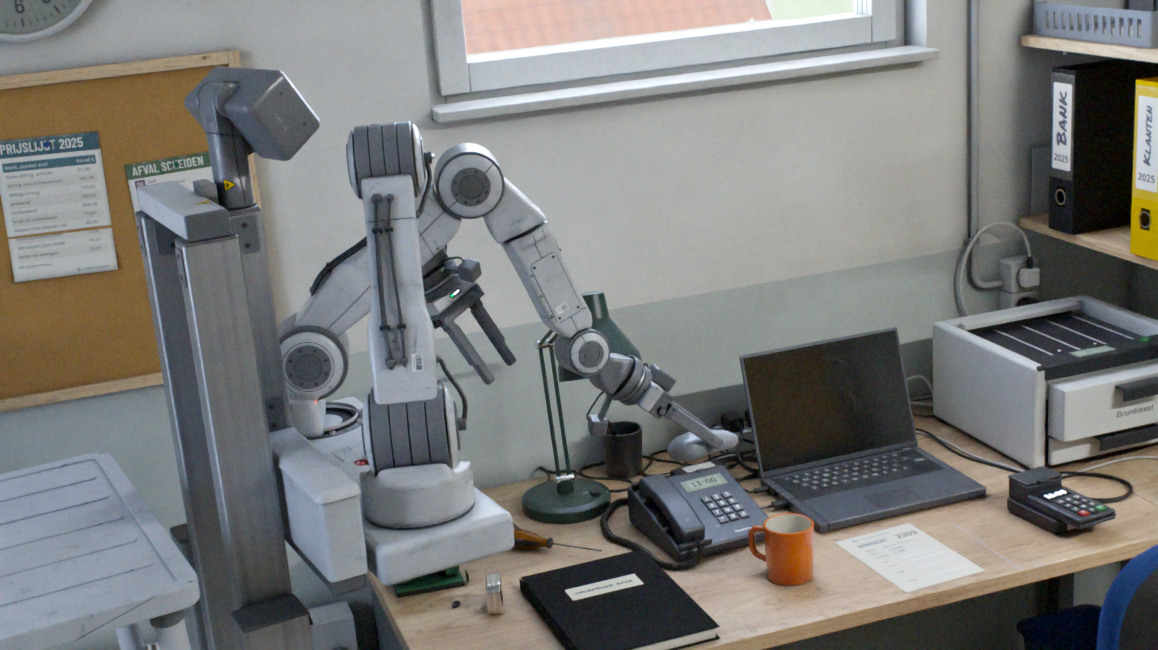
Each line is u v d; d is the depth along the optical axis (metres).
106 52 2.430
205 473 1.929
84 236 2.480
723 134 2.820
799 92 2.848
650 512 2.552
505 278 2.753
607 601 2.315
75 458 2.007
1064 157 2.877
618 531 2.612
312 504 1.673
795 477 2.726
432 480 1.714
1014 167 3.047
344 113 2.580
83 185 2.457
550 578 2.407
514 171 2.705
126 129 2.458
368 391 2.724
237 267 1.680
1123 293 3.218
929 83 2.934
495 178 1.991
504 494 2.810
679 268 2.862
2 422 2.528
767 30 2.851
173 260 1.846
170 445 2.631
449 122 2.643
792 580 2.358
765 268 2.922
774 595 2.338
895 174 2.962
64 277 2.487
